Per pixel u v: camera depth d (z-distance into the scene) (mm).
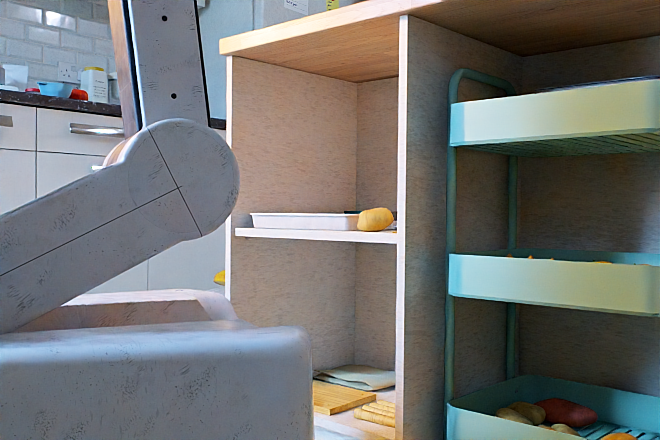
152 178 844
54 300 798
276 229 1471
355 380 1609
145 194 841
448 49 1316
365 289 1857
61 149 2388
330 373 1669
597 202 1428
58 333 766
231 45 1521
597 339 1429
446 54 1312
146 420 691
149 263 2656
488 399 1364
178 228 859
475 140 1187
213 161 877
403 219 1225
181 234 860
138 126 882
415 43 1236
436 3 1155
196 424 705
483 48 1413
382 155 1816
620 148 1257
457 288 1212
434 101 1284
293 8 3067
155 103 878
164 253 2706
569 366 1470
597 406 1381
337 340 1832
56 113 2373
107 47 3132
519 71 1530
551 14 1211
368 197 1849
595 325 1432
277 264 1666
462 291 1206
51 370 674
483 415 1178
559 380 1435
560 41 1400
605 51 1416
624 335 1392
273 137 1649
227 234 1564
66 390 674
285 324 1689
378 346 1827
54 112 2368
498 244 1472
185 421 702
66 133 2401
